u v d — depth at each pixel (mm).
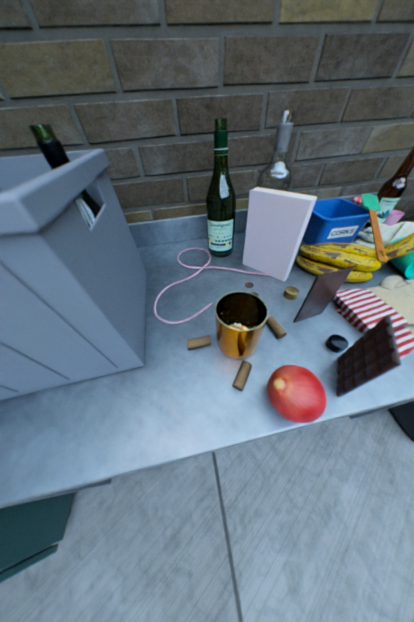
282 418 242
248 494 766
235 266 497
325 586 608
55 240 143
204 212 580
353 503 733
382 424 912
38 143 236
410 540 664
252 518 719
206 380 283
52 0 289
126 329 254
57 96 360
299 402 196
